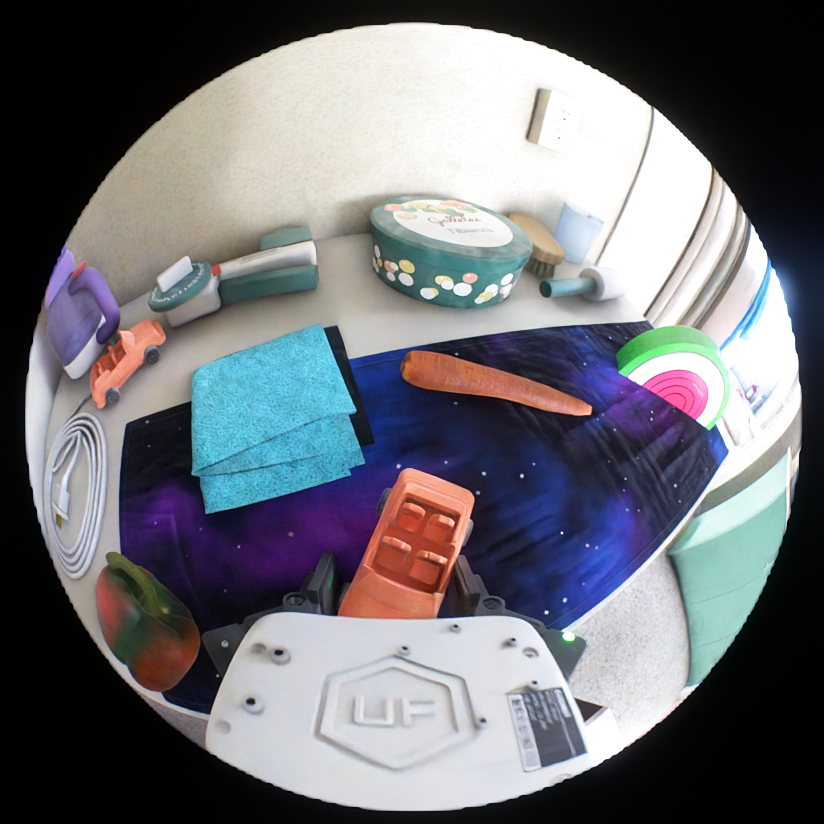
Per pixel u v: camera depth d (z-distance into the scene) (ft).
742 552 1.656
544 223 1.480
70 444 0.500
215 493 0.552
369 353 0.841
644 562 0.587
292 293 0.958
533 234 1.185
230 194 0.828
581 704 0.778
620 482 0.711
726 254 1.952
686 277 2.822
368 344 0.859
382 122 0.793
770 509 1.237
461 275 0.868
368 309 0.942
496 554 0.591
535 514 0.646
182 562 0.477
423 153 0.975
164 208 0.693
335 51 0.378
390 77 0.588
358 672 0.194
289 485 0.596
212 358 0.776
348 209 1.130
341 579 0.532
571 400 0.769
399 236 0.823
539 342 0.958
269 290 0.890
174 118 0.303
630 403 0.878
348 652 0.220
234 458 0.586
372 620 0.275
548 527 0.631
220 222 0.914
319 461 0.629
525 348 0.930
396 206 0.977
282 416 0.638
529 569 0.577
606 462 0.741
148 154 0.390
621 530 0.636
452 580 0.487
